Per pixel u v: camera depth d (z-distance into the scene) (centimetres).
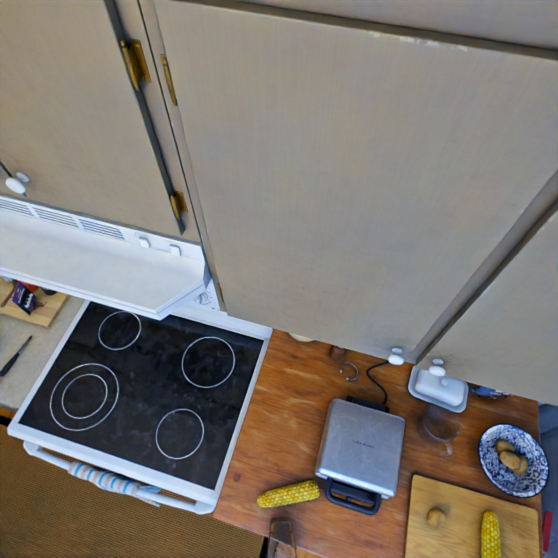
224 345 151.7
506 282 63.0
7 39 51.7
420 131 45.7
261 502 116.9
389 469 115.0
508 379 90.3
